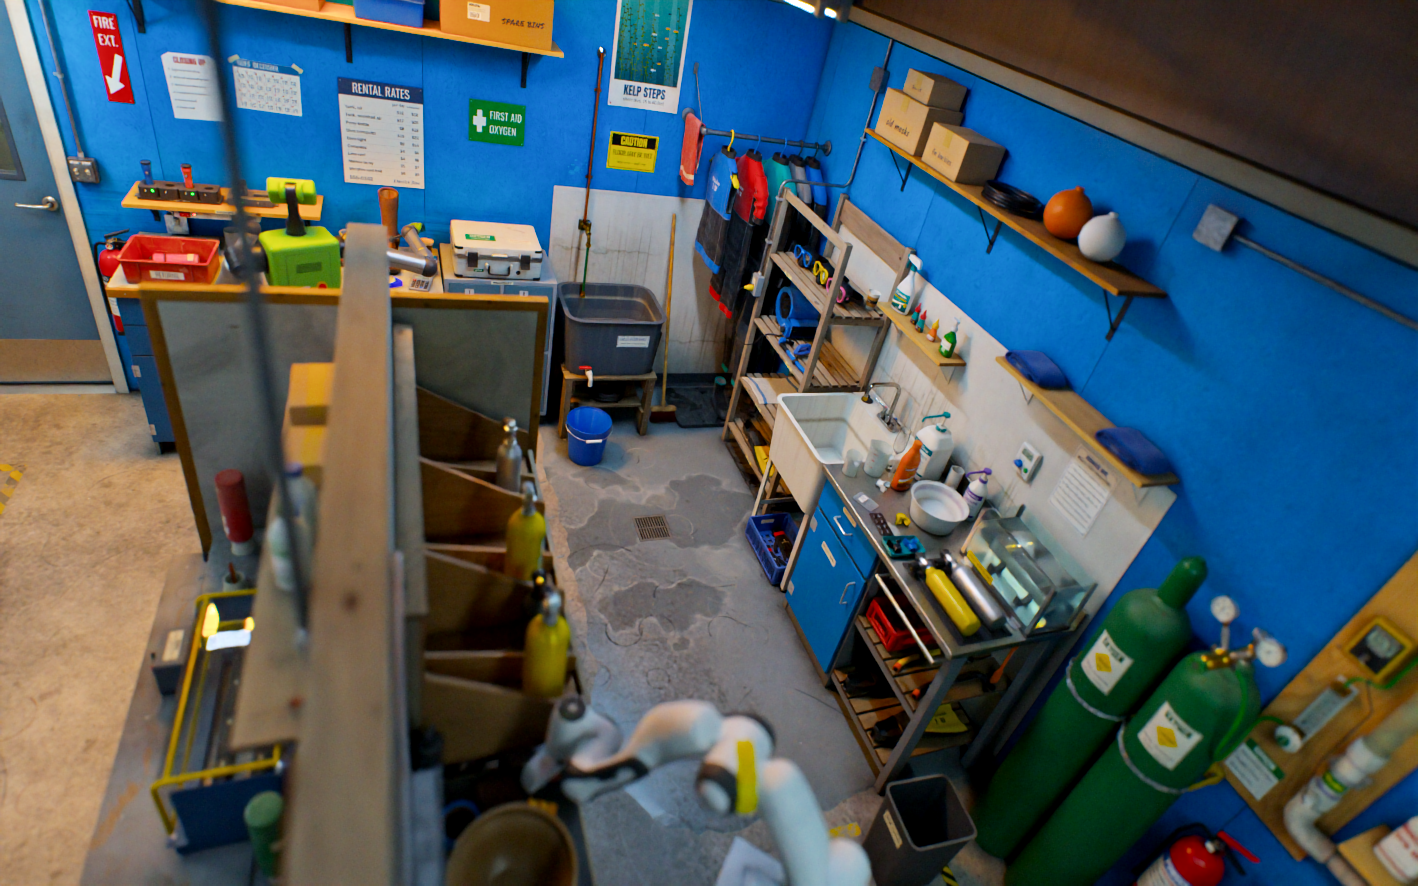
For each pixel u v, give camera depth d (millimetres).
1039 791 2741
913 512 3144
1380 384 1917
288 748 1839
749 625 3705
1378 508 1930
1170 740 2224
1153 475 2417
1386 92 2005
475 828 1648
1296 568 2118
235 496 2356
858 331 4146
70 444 3701
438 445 2658
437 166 3979
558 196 4294
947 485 3370
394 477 1968
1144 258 2529
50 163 3457
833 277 3600
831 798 3051
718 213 4281
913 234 3675
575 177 4268
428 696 1670
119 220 3619
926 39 3550
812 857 1410
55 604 3003
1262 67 2302
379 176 3903
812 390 3959
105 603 3054
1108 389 2678
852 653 3427
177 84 3391
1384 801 1934
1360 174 2080
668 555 3978
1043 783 2717
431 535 2391
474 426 2664
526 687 1901
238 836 1897
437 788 1578
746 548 4153
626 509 4199
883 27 3859
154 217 3657
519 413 2753
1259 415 2199
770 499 4224
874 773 3186
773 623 3750
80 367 4009
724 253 4623
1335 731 2020
